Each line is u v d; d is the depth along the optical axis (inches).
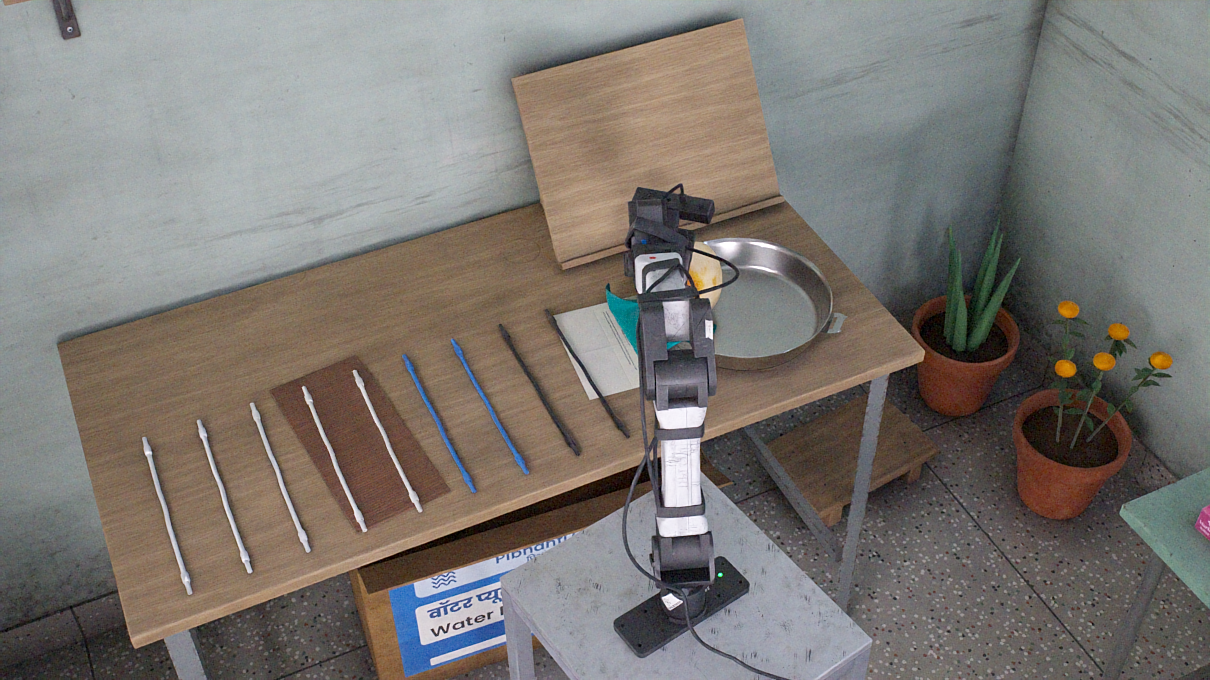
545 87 94.04
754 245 95.28
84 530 103.72
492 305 93.80
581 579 78.79
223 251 93.74
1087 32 110.77
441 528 79.84
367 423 85.67
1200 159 103.57
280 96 88.39
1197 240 106.40
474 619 103.60
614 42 97.29
